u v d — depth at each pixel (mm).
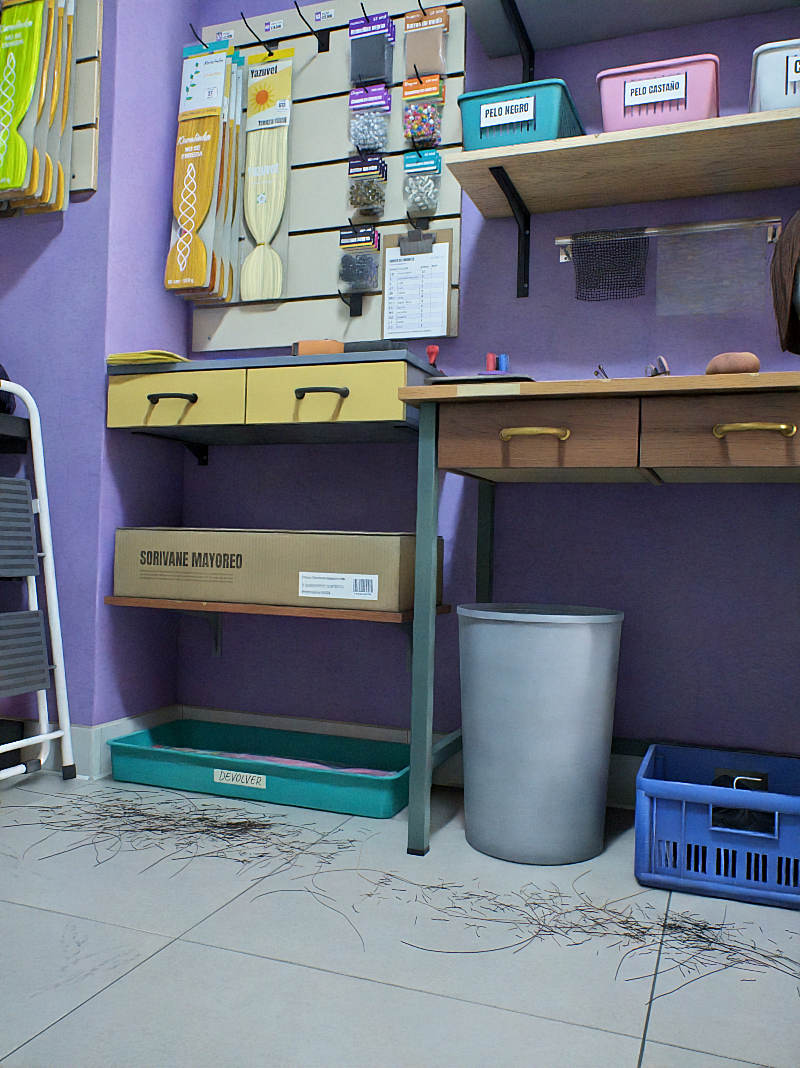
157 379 1875
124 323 2009
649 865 1395
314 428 1825
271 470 2150
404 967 1110
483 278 1974
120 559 1931
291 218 2129
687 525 1808
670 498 1821
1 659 1782
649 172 1708
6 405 1974
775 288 1407
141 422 1887
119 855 1473
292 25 2141
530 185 1785
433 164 1953
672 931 1236
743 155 1624
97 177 1973
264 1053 915
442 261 1957
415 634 1522
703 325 1807
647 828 1395
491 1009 1015
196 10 2249
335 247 2085
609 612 1656
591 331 1887
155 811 1716
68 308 1992
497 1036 959
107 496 1967
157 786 1882
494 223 1969
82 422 1970
